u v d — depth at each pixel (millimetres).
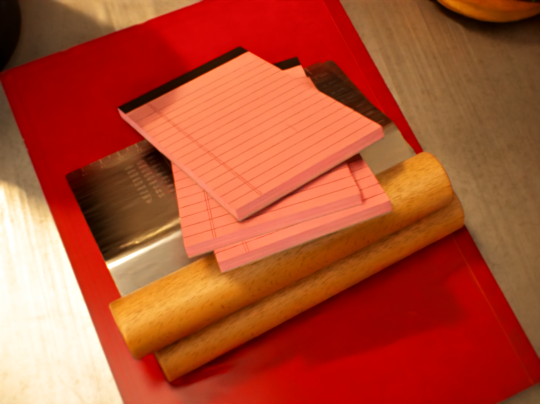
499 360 420
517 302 444
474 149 475
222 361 415
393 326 425
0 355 424
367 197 365
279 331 421
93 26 495
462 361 419
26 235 447
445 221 421
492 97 488
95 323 419
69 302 435
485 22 506
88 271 429
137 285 383
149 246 387
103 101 464
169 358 389
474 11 488
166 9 501
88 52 475
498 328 426
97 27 495
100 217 410
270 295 400
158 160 437
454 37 502
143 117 436
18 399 416
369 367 417
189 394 408
